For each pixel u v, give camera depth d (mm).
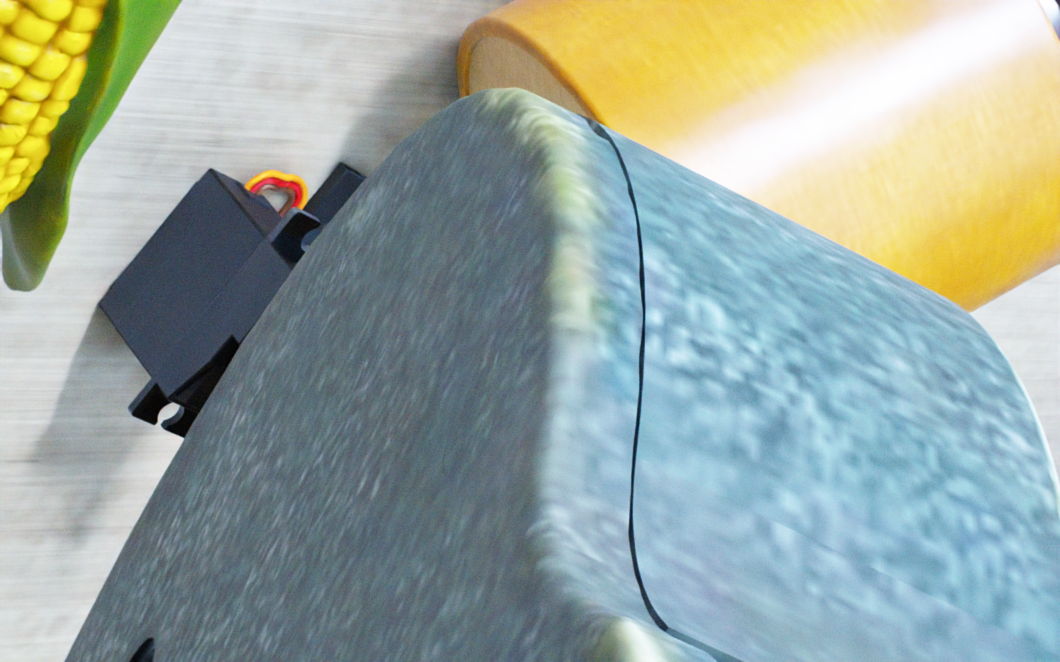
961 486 110
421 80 480
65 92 370
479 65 470
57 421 484
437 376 116
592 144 119
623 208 114
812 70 437
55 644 516
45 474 490
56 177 385
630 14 442
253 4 453
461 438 109
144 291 467
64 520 498
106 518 503
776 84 435
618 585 94
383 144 484
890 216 441
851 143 437
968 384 117
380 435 120
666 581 96
